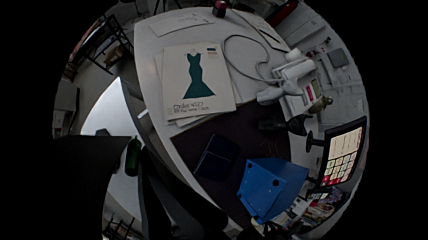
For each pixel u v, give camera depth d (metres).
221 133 0.183
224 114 0.183
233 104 0.179
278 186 0.094
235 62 0.186
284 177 0.097
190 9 0.143
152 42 0.139
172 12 0.130
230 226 0.337
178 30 0.150
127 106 0.231
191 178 0.174
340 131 0.068
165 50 0.145
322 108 0.192
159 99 0.157
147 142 0.274
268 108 0.207
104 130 0.197
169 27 0.142
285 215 0.330
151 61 0.146
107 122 0.207
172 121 0.162
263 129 0.185
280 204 0.090
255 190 0.141
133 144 0.051
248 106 0.194
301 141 0.255
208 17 0.163
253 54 0.197
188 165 0.172
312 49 0.568
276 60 0.219
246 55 0.192
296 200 0.282
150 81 0.150
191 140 0.172
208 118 0.177
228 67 0.182
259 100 0.190
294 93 0.106
